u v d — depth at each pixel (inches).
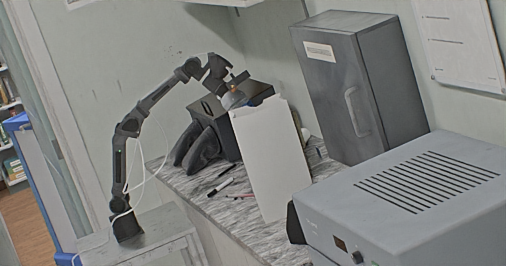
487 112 89.57
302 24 111.29
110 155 150.32
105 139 149.63
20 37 145.96
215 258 129.08
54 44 144.53
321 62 107.86
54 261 230.83
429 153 89.15
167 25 150.06
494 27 82.74
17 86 175.85
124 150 122.75
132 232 125.54
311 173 119.65
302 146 118.63
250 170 107.68
